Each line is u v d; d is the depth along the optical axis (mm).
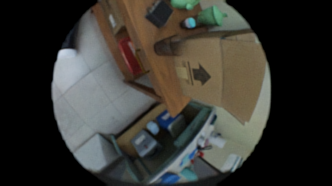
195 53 276
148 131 1203
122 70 837
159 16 239
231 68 206
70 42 443
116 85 981
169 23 312
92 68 775
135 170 899
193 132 748
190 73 340
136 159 1225
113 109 1012
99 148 691
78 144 753
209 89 313
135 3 212
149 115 1152
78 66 674
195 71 318
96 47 745
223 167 734
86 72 743
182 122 1141
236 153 790
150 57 302
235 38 358
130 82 857
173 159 592
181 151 627
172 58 363
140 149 895
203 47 242
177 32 348
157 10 228
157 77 339
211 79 285
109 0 394
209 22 371
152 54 304
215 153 938
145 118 1123
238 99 224
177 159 596
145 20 253
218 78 262
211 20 350
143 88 662
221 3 318
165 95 384
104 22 600
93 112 862
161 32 302
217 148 981
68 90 646
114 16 494
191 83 366
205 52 248
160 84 355
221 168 737
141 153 852
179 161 637
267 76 346
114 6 438
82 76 724
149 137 991
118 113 1061
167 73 364
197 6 392
